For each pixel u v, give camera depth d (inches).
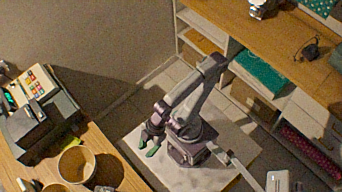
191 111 38.87
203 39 90.09
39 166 49.49
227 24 66.65
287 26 65.79
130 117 94.65
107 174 48.43
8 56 52.41
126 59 83.96
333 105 53.98
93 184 47.54
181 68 104.04
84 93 79.77
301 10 64.92
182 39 91.44
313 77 57.76
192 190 50.24
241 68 76.86
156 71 100.44
